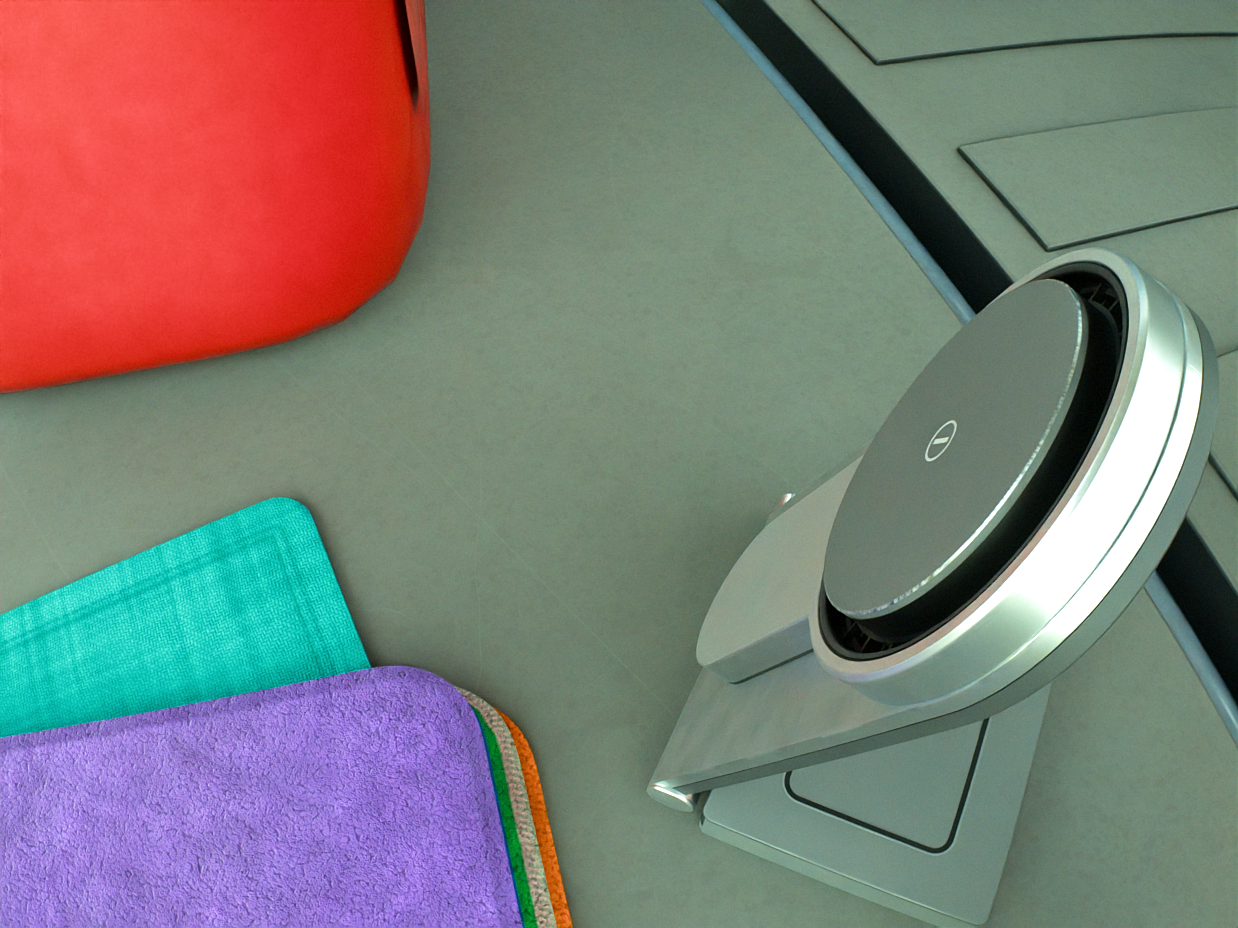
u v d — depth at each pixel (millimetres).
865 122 360
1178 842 196
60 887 181
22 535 244
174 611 229
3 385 255
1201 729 212
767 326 285
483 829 193
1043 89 370
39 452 260
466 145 336
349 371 276
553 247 305
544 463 257
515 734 213
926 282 297
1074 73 380
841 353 279
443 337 283
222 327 255
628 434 263
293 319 262
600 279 296
